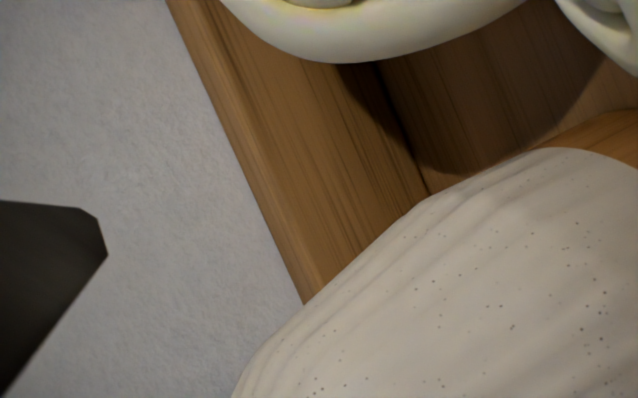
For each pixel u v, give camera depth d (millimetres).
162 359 405
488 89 390
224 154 420
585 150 321
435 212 314
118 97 405
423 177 435
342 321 291
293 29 306
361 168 422
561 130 373
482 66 388
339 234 417
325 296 309
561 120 371
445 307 284
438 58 402
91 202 398
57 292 64
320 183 415
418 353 279
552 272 286
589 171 311
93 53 402
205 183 416
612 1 221
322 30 304
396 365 278
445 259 294
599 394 277
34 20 394
